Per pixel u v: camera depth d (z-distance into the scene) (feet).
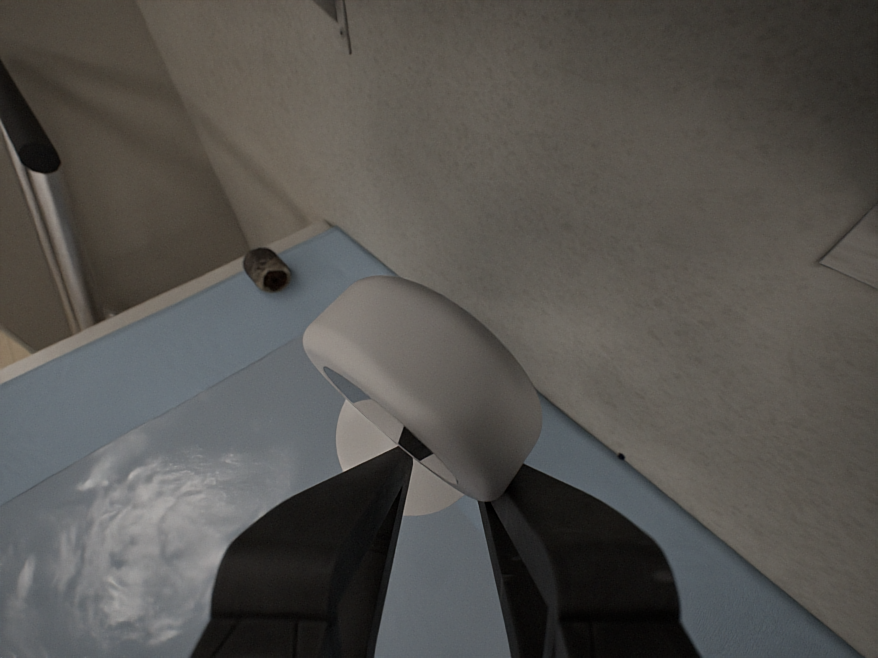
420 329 0.252
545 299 1.037
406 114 1.065
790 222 0.564
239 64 1.715
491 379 0.252
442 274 1.363
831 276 0.562
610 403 1.061
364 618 0.297
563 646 0.193
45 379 1.312
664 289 0.767
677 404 0.891
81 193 2.721
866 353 0.578
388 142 1.194
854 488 0.694
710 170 0.604
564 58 0.679
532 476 0.327
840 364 0.611
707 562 0.981
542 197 0.870
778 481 0.801
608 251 0.816
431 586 0.952
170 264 3.408
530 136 0.811
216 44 1.790
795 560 0.873
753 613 0.916
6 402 1.258
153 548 1.002
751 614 0.915
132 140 2.738
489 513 0.373
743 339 0.703
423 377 0.240
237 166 2.602
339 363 0.257
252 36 1.490
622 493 1.082
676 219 0.680
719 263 0.666
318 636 0.196
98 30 2.331
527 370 1.280
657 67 0.586
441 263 1.330
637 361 0.913
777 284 0.618
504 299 1.172
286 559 0.212
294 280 1.610
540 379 1.251
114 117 2.605
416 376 0.240
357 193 1.521
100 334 1.443
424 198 1.207
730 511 0.941
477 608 0.924
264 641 0.194
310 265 1.666
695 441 0.909
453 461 0.249
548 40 0.684
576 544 0.218
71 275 1.554
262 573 0.208
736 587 0.948
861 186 0.492
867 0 0.417
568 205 0.830
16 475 1.117
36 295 2.891
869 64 0.438
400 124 1.106
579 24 0.634
